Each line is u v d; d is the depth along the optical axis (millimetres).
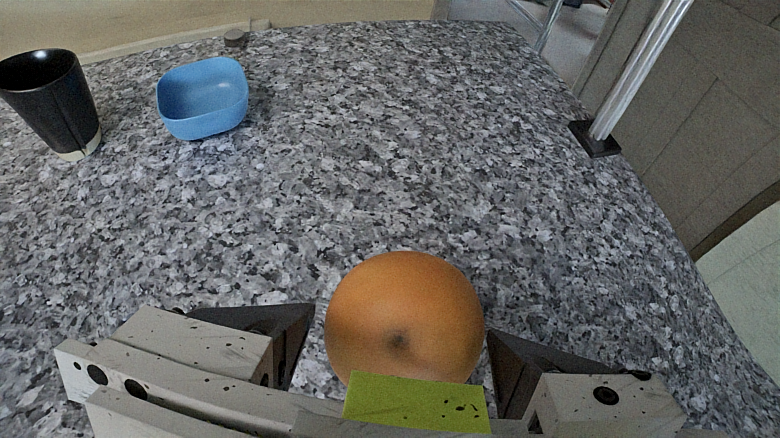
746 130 969
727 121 1022
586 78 1644
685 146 1207
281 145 408
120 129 389
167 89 397
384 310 145
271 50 505
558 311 344
